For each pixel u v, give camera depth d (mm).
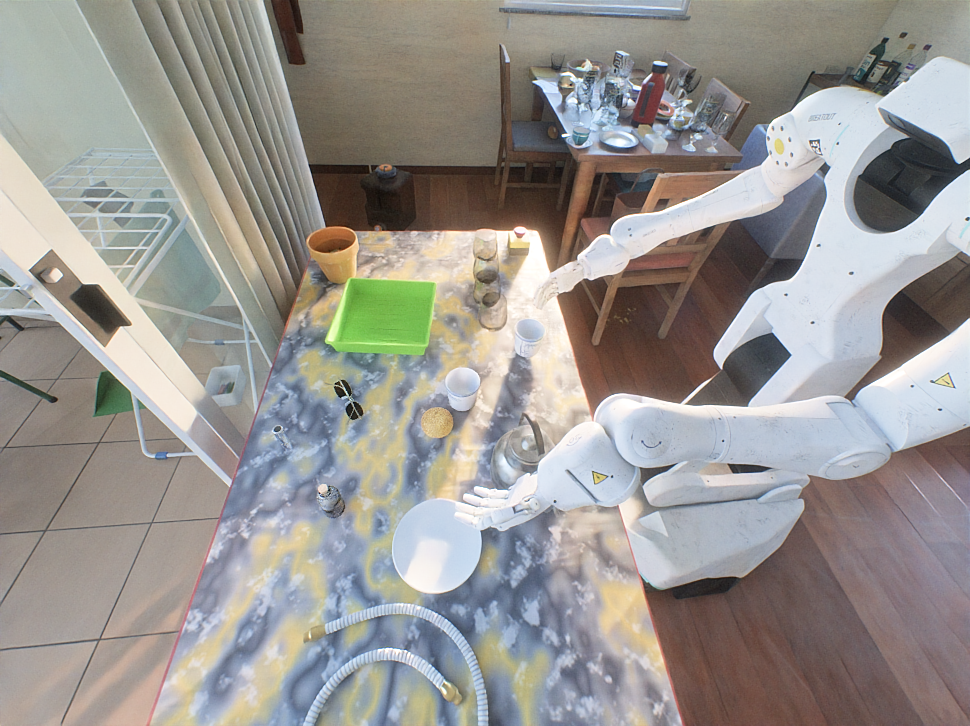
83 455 1576
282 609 684
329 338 1032
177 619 1246
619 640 678
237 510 786
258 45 1132
